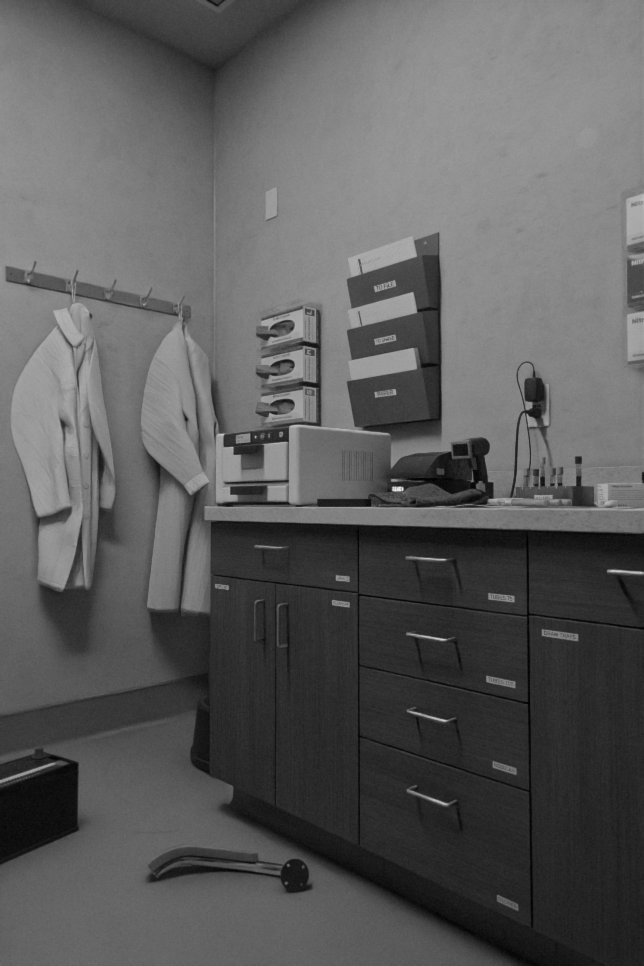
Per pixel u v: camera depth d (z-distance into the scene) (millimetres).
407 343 2272
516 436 1931
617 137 1864
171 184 3017
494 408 2114
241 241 3019
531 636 1341
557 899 1296
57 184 2685
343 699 1691
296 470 1830
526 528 1325
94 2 2766
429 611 1513
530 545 1345
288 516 1808
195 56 3093
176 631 2989
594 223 1904
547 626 1318
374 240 2472
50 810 1898
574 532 1305
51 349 2613
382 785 1599
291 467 1843
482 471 1956
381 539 1613
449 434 2229
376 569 1623
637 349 1740
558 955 1383
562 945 1377
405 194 2375
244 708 1963
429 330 2229
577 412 1928
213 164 3163
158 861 1699
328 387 2624
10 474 2546
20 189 2592
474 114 2184
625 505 1445
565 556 1294
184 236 3054
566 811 1286
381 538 1613
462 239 2207
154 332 2947
